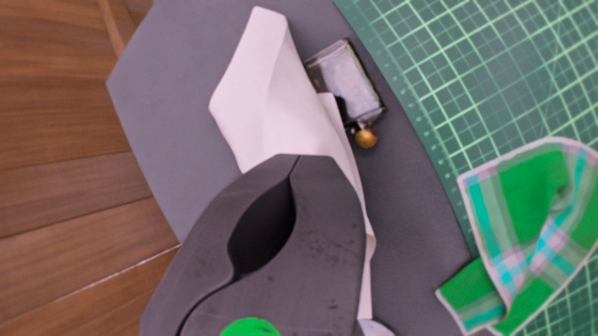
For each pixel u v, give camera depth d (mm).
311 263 85
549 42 155
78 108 488
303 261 86
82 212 397
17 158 330
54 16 522
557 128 164
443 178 212
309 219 99
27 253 279
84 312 306
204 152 315
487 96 188
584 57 141
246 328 70
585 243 157
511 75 176
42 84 425
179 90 321
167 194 353
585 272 157
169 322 72
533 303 182
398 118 225
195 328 70
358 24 223
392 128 228
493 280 188
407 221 233
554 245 172
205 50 297
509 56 174
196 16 297
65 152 420
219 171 309
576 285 162
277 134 165
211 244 94
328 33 238
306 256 87
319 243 90
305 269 83
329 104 214
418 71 209
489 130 191
